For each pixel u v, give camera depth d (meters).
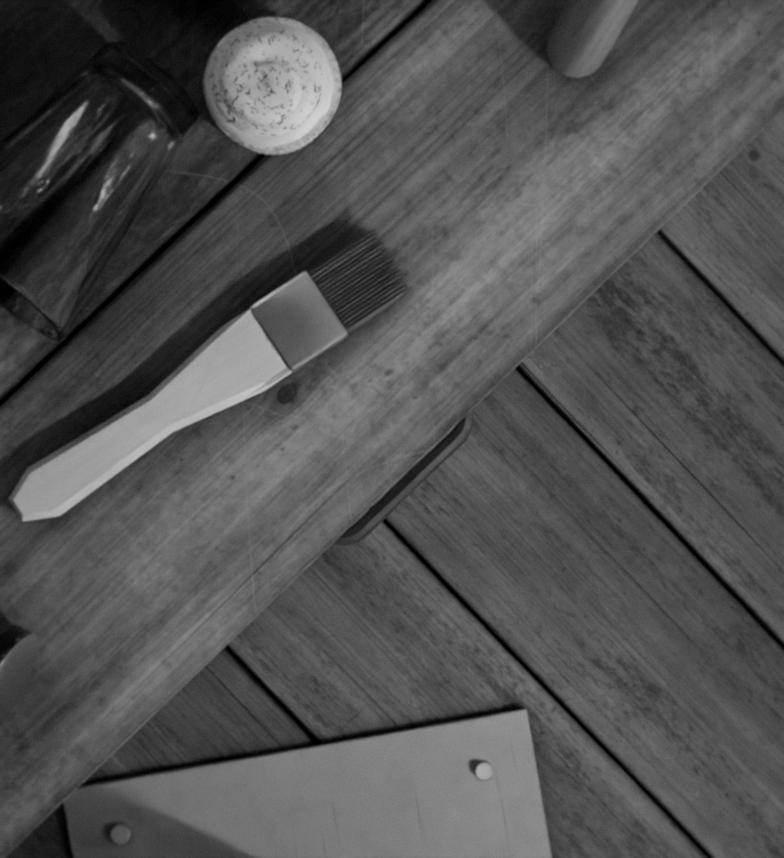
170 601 0.821
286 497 0.825
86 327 0.824
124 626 0.819
